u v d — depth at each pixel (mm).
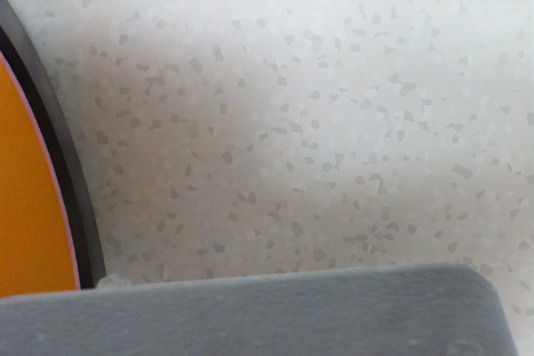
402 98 212
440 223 215
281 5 211
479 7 208
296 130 214
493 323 84
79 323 86
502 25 208
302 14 211
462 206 214
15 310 88
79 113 216
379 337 82
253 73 213
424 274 89
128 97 215
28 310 87
